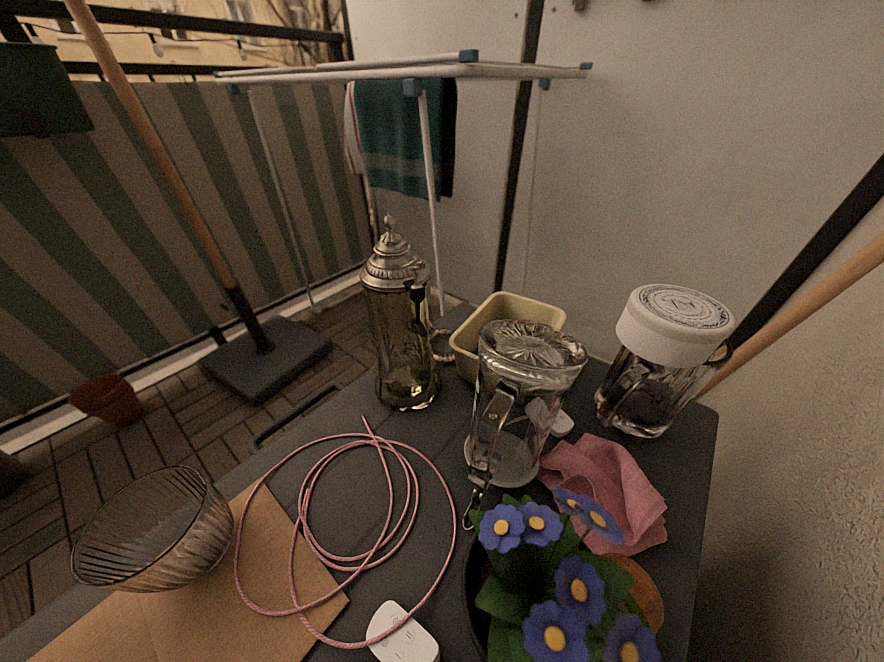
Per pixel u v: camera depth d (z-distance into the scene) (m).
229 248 1.164
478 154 1.064
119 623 0.247
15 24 0.668
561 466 0.324
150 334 1.084
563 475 0.306
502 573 0.187
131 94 0.686
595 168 0.861
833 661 0.277
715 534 0.540
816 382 0.493
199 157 0.987
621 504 0.295
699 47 0.632
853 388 0.415
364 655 0.234
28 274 0.820
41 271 0.835
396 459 0.356
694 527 0.298
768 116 0.621
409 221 1.462
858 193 0.602
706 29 0.615
